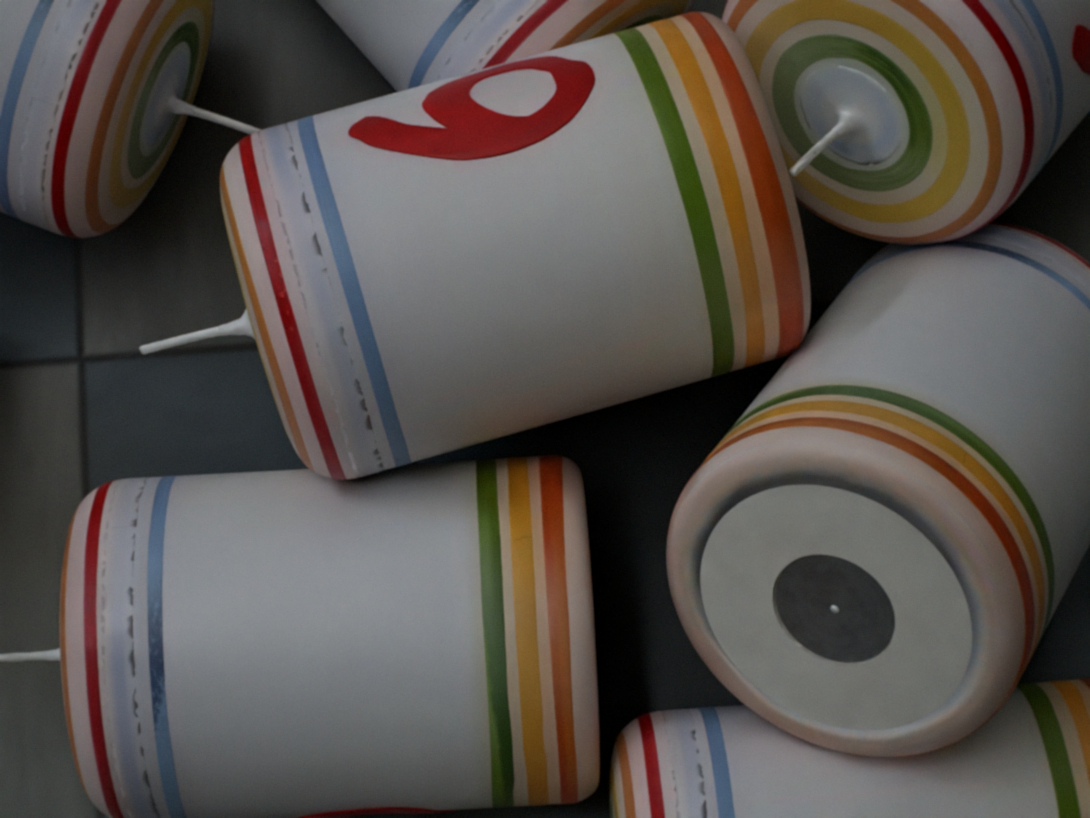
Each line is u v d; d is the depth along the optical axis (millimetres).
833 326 349
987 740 342
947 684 323
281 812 355
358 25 380
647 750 345
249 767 344
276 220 328
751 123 330
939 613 318
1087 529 341
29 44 358
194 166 409
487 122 333
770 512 323
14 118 361
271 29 415
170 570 342
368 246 327
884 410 319
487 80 341
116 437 399
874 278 361
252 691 339
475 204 328
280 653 339
